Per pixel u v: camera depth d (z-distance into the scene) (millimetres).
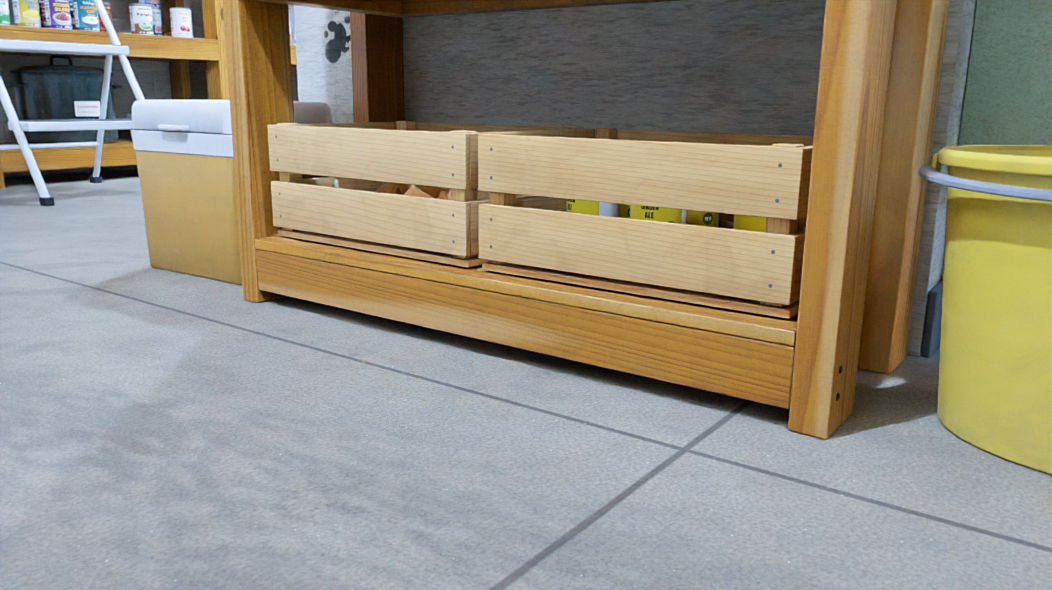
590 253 926
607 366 915
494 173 984
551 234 952
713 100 1141
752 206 808
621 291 919
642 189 874
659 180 861
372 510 642
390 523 622
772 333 795
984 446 760
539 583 548
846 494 676
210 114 1342
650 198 870
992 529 623
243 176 1236
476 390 906
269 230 1270
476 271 1034
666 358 870
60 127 2426
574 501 659
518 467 719
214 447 753
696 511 646
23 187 2784
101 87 2986
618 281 930
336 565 566
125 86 3411
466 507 648
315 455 738
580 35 1244
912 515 643
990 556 586
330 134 1142
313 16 1574
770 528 621
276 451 746
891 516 641
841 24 708
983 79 1011
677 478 701
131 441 764
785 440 782
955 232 772
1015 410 727
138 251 1681
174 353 1024
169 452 741
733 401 882
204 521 622
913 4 888
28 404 851
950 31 958
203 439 770
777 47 1077
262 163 1243
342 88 1563
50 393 883
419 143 1045
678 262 865
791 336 785
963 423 781
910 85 904
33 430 786
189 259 1454
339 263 1146
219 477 694
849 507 655
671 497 668
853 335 806
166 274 1470
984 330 743
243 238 1263
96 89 2966
